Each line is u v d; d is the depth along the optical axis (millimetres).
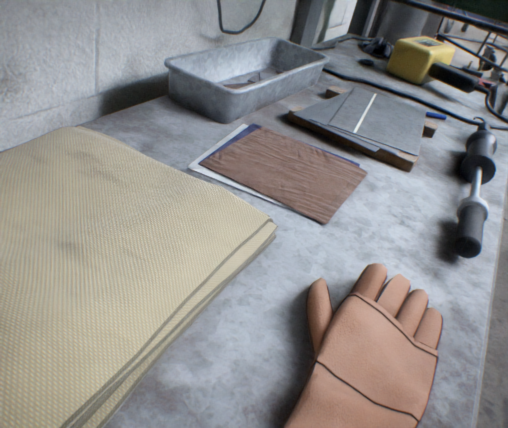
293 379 355
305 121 762
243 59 903
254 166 611
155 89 881
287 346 380
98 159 498
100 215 427
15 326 295
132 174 491
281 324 398
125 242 396
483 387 686
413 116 865
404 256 522
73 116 726
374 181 660
